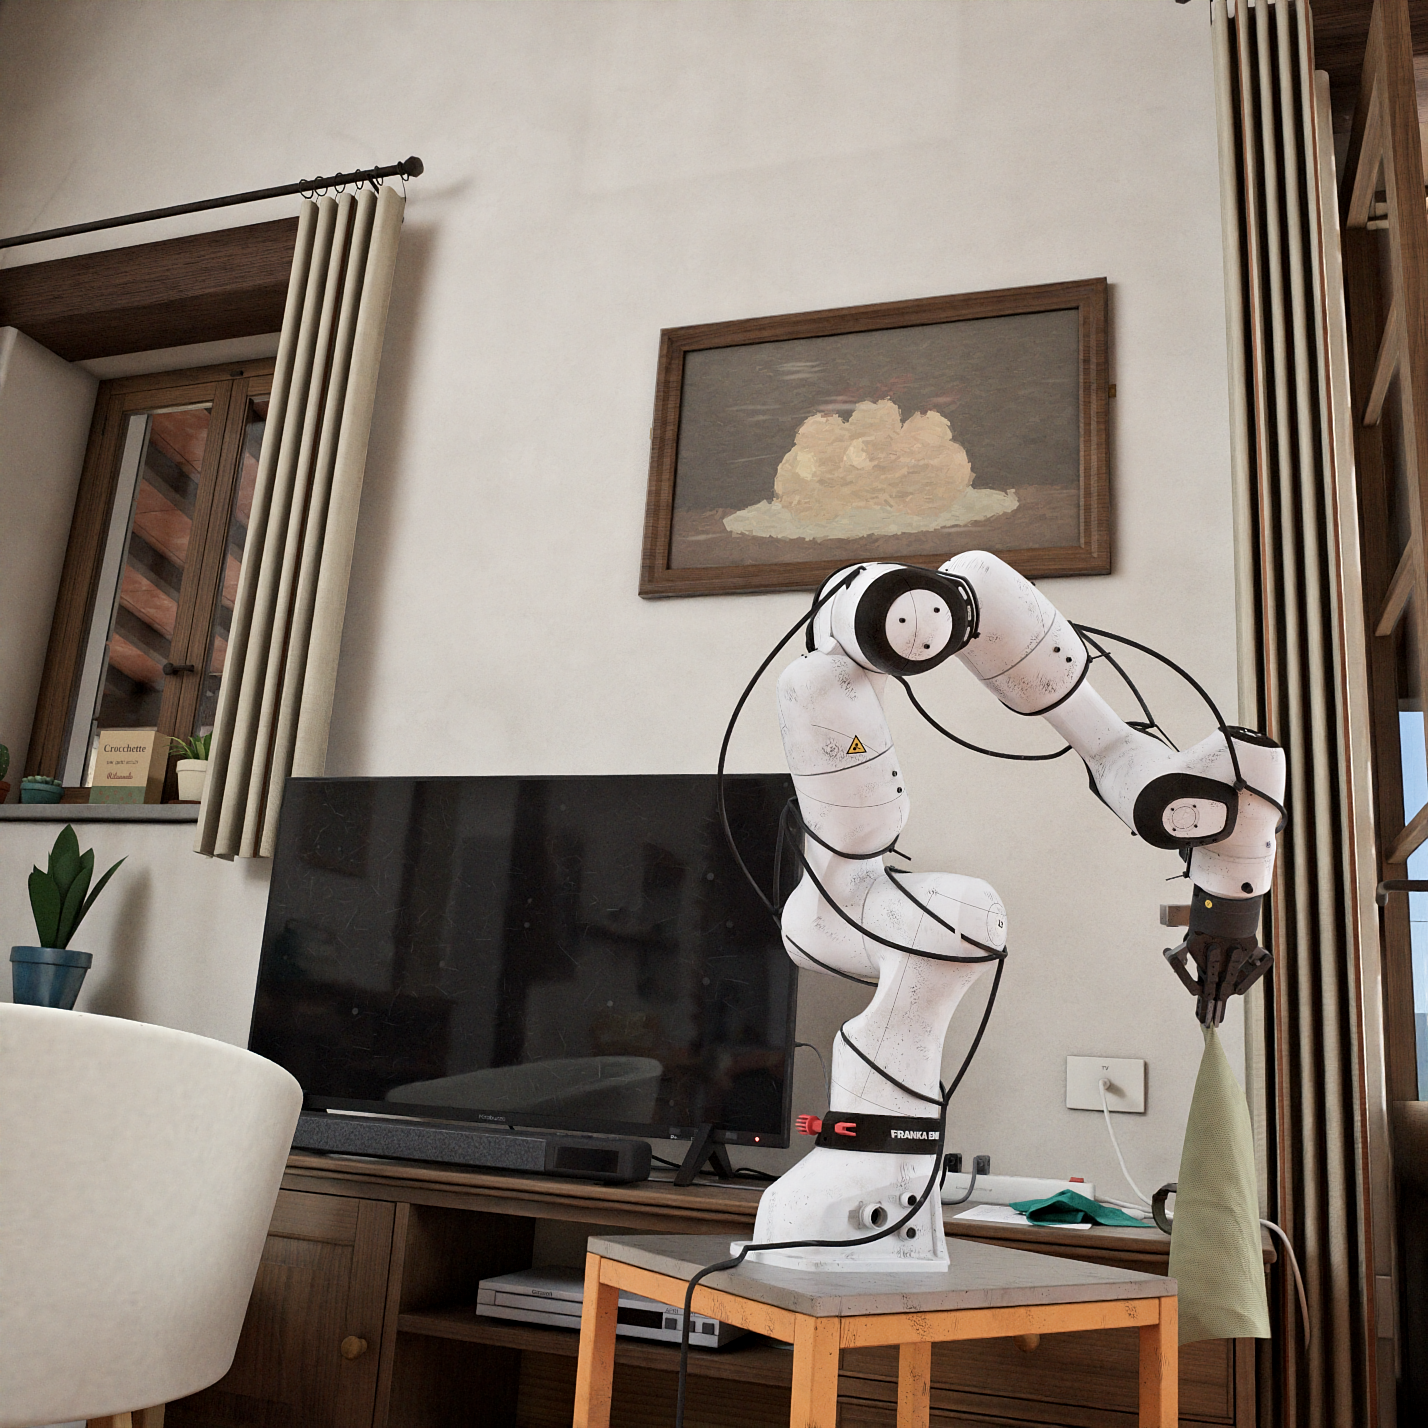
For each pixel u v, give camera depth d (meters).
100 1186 1.497
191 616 3.408
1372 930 2.107
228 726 2.758
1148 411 2.432
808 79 2.850
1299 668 2.120
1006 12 2.737
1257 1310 1.506
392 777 2.435
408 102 3.202
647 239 2.878
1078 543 2.404
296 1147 2.081
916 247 2.666
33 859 2.991
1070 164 2.605
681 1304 1.277
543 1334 1.884
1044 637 1.425
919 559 2.479
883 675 1.426
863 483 2.567
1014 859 2.310
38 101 3.652
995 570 1.420
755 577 2.565
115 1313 1.513
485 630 2.761
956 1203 1.954
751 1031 2.111
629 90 2.996
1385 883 1.949
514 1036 2.235
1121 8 2.655
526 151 3.046
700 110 2.920
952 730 2.401
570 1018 2.212
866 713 1.398
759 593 2.587
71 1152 1.476
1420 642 2.020
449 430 2.917
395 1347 1.945
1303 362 2.229
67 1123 1.474
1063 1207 1.795
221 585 3.431
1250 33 2.462
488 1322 1.941
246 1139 1.670
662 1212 1.852
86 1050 1.487
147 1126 1.536
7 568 3.425
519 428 2.860
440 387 2.955
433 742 2.734
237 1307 1.721
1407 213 2.118
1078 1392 1.650
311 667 2.711
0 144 3.658
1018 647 1.421
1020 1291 1.253
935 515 2.504
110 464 3.631
